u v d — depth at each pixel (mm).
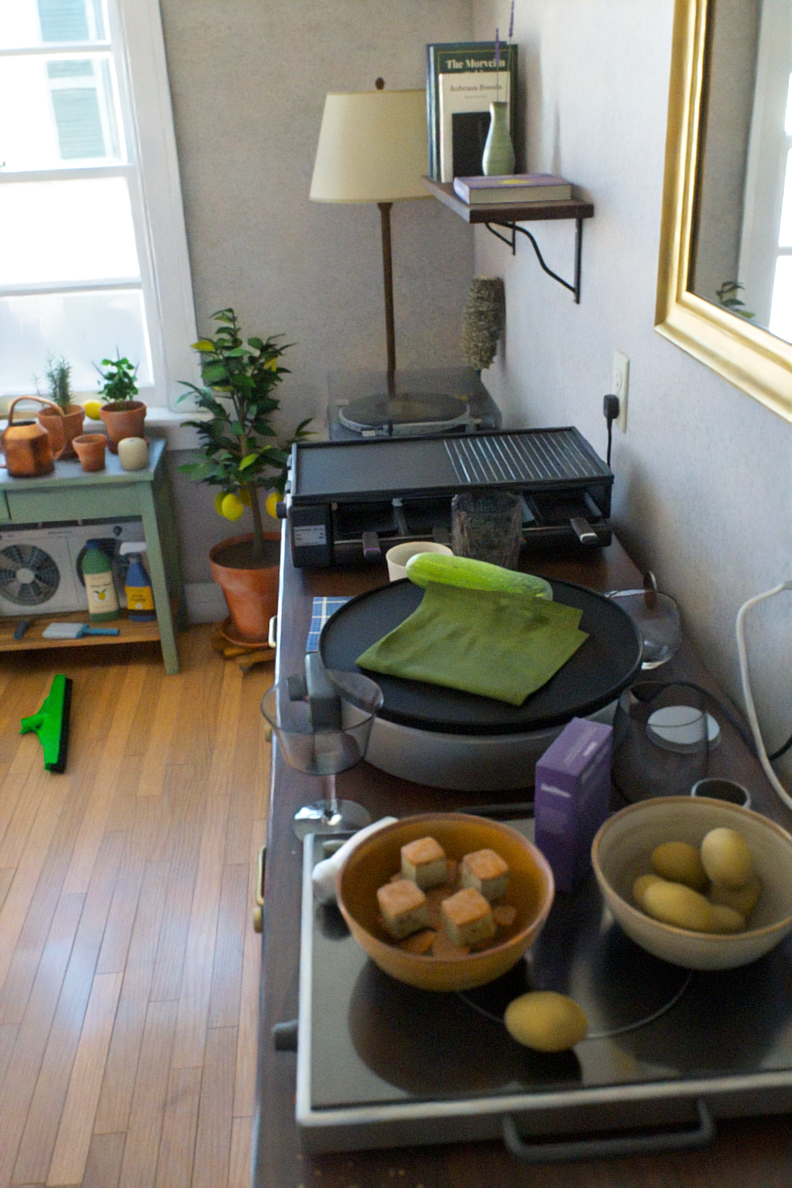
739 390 1029
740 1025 680
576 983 718
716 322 1107
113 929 2113
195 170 2782
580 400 1833
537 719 924
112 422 2855
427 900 739
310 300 2952
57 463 2864
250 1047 1836
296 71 2698
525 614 1087
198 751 2680
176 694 2940
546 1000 657
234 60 2676
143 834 2384
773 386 970
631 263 1477
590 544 1470
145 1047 1844
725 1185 628
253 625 3011
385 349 3029
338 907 795
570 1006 654
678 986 712
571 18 1701
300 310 2962
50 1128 1702
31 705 2917
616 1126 652
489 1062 662
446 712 948
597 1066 656
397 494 1413
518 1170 644
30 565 3069
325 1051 675
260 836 2362
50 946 2076
